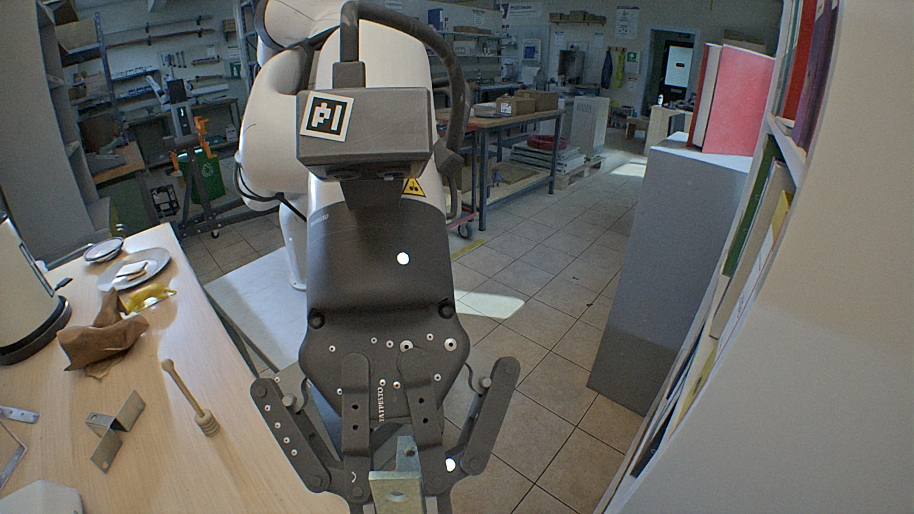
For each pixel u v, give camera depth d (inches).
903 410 5.28
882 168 4.80
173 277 22.89
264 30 13.93
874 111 4.56
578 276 86.36
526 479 43.75
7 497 5.98
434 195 6.90
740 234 26.24
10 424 10.29
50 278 22.28
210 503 10.12
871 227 5.32
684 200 36.25
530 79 306.63
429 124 4.18
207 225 101.47
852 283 5.95
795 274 6.96
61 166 36.66
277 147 8.80
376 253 5.82
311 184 6.73
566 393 56.27
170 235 29.03
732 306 20.05
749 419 8.91
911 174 4.32
